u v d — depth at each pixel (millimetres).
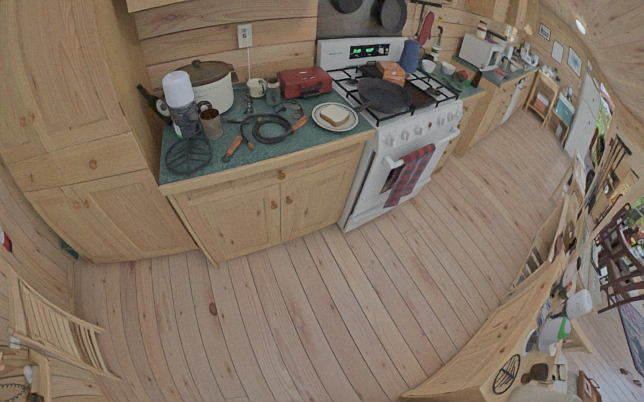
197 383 585
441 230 1368
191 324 904
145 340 736
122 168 736
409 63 1281
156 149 935
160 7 864
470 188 1646
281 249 1346
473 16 1698
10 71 327
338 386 619
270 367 743
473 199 1545
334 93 1141
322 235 1430
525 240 1041
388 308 987
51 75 450
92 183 708
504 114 2136
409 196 1523
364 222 1405
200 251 1297
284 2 1075
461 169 1844
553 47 1993
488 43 1495
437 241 1302
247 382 650
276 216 1062
